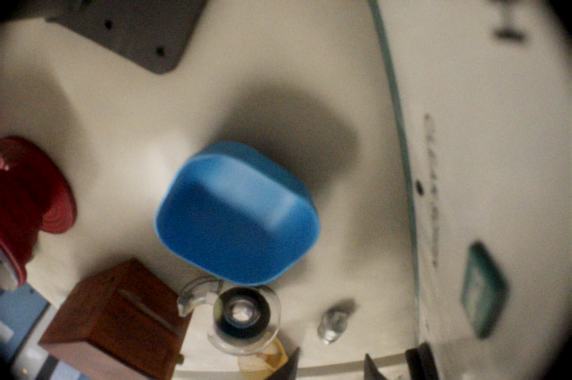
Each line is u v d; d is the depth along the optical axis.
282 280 0.261
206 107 0.168
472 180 0.077
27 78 0.157
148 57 0.140
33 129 0.182
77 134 0.183
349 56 0.145
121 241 0.248
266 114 0.169
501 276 0.067
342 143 0.176
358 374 0.409
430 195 0.130
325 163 0.186
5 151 0.189
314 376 0.424
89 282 0.278
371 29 0.135
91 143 0.187
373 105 0.160
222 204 0.205
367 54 0.144
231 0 0.131
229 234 0.216
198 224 0.207
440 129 0.093
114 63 0.153
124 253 0.257
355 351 0.351
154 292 0.261
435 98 0.088
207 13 0.136
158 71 0.145
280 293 0.274
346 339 0.329
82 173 0.204
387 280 0.254
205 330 0.338
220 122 0.173
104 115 0.174
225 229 0.215
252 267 0.207
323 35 0.140
